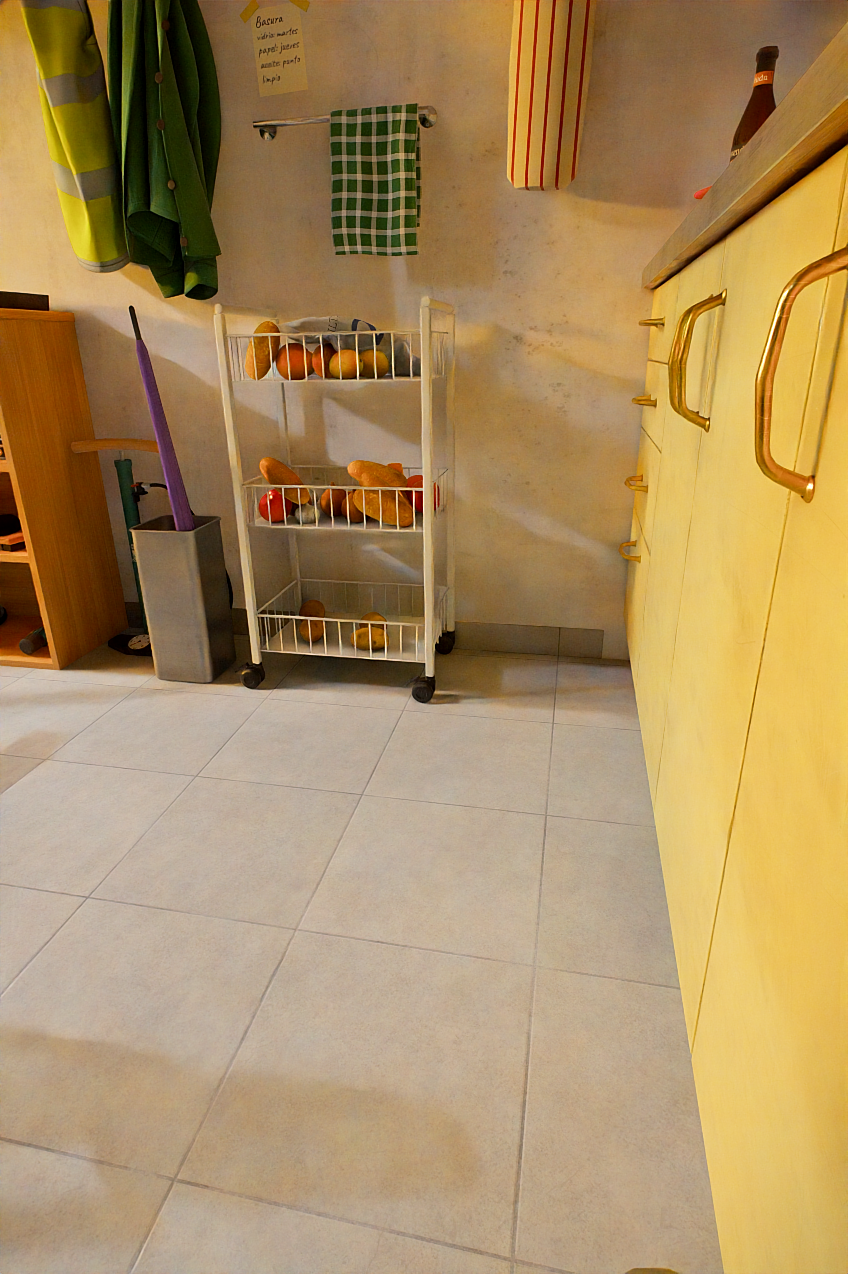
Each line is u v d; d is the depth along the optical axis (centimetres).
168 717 158.6
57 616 181.2
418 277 160.4
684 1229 65.2
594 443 165.5
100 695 169.5
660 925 99.3
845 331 39.6
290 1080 79.2
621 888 106.2
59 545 180.3
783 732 46.0
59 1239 65.3
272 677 177.1
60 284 178.3
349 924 100.5
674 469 103.5
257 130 156.4
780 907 44.5
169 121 145.4
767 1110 44.5
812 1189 36.7
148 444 174.8
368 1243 64.6
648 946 95.9
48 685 175.1
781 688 47.0
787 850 43.8
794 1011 40.9
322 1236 65.2
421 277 160.3
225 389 146.5
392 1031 84.6
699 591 78.1
